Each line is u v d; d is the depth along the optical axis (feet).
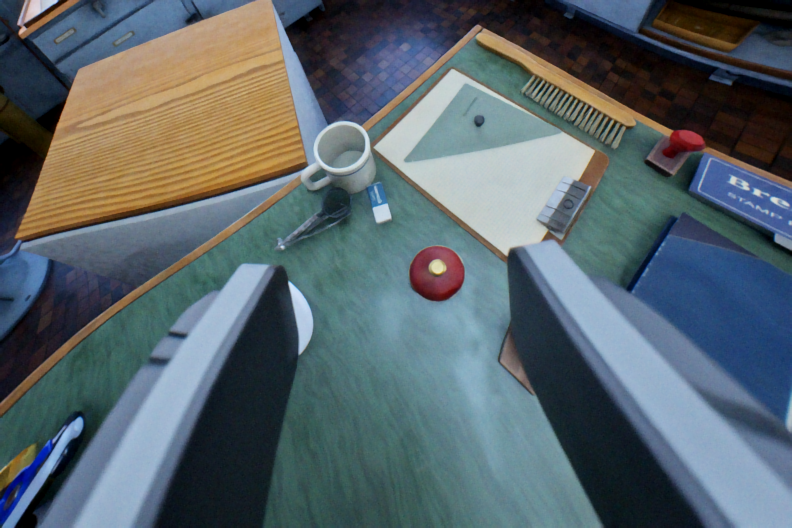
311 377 1.085
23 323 3.901
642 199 1.200
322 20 7.263
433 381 0.996
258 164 2.215
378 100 5.403
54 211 2.254
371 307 1.233
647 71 4.212
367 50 6.280
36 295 4.072
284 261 1.478
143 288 1.488
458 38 5.886
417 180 1.606
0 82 6.012
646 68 4.251
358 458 0.930
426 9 6.662
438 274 1.146
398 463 0.908
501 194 1.422
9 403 1.291
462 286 1.196
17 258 4.510
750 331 0.918
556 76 1.744
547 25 5.488
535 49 5.211
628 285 1.034
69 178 2.479
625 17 4.371
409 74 5.614
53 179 2.507
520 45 5.368
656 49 4.336
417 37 6.179
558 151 1.470
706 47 3.881
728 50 3.741
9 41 5.564
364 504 0.888
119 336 1.333
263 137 2.370
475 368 0.992
